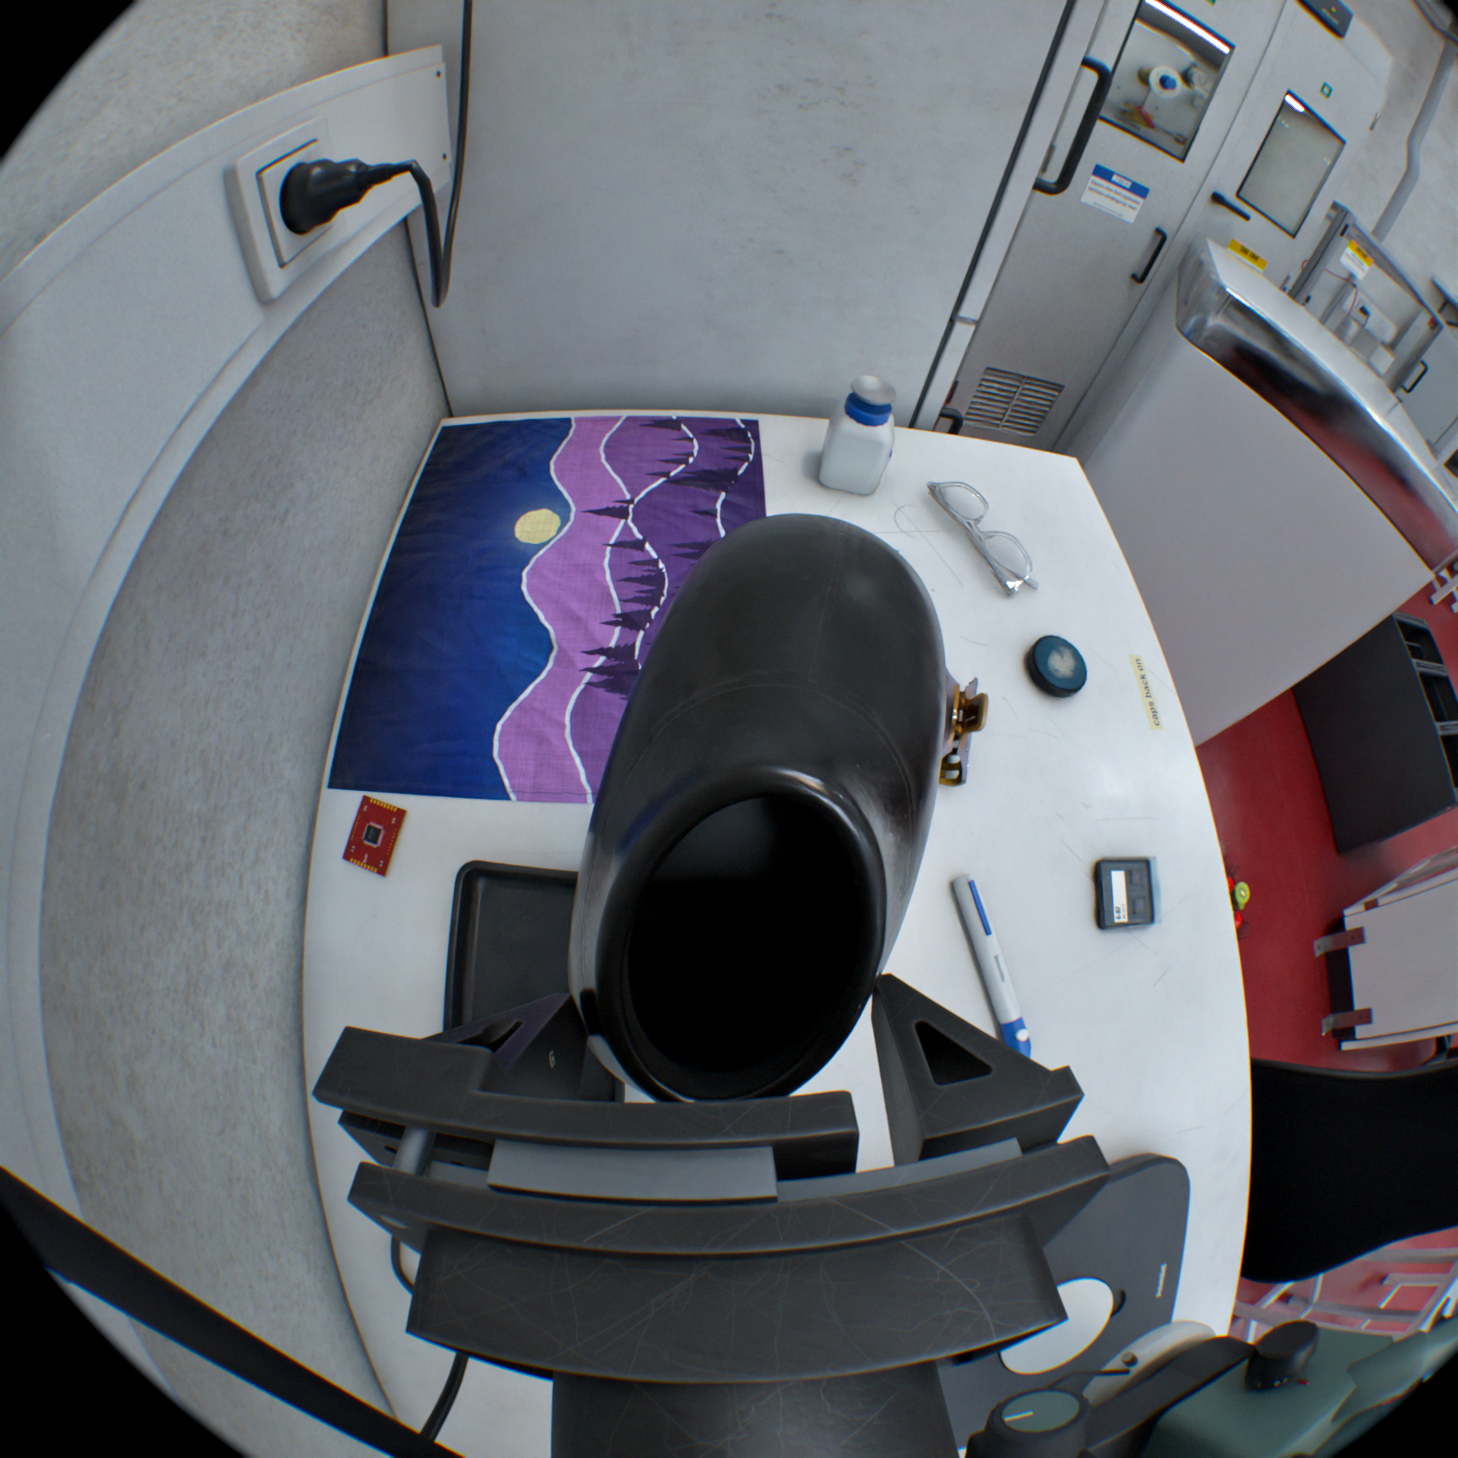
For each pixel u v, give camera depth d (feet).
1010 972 1.196
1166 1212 0.819
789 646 0.378
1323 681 4.738
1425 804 3.239
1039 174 3.018
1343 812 4.316
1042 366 4.703
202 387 0.439
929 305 1.630
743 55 0.874
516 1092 0.256
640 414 1.841
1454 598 8.677
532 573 1.483
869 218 1.351
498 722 1.284
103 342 0.229
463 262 1.299
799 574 0.420
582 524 1.582
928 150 1.141
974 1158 0.206
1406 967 2.731
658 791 0.322
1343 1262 0.612
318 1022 0.878
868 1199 0.174
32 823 0.205
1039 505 1.940
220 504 0.727
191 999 0.549
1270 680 3.393
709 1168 0.197
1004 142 1.091
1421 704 3.394
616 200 1.233
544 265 1.380
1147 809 1.444
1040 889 1.299
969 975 1.183
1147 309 3.983
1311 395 1.999
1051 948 1.233
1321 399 1.970
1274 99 1.700
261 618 0.908
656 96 0.960
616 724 1.332
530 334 1.592
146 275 0.252
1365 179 2.651
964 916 1.226
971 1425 0.497
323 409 1.030
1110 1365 0.398
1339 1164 0.882
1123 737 1.540
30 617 0.212
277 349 0.788
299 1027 0.863
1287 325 2.020
